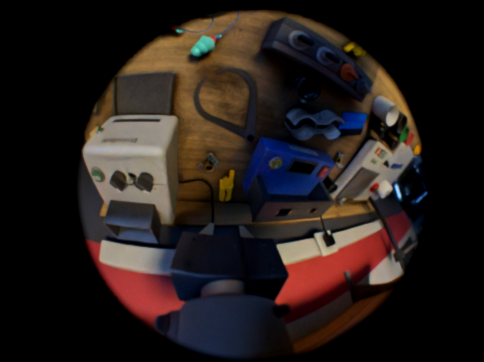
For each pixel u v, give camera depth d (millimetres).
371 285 307
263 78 218
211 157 304
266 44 152
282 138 329
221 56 174
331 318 295
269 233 469
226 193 438
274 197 392
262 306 79
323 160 343
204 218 408
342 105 278
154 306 213
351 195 521
